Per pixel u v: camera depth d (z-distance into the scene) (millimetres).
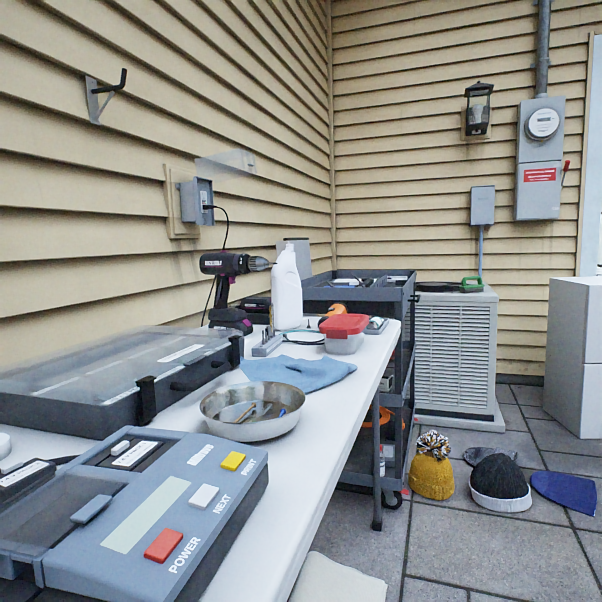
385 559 1253
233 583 316
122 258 1015
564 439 1948
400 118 2675
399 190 2738
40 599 278
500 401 2408
